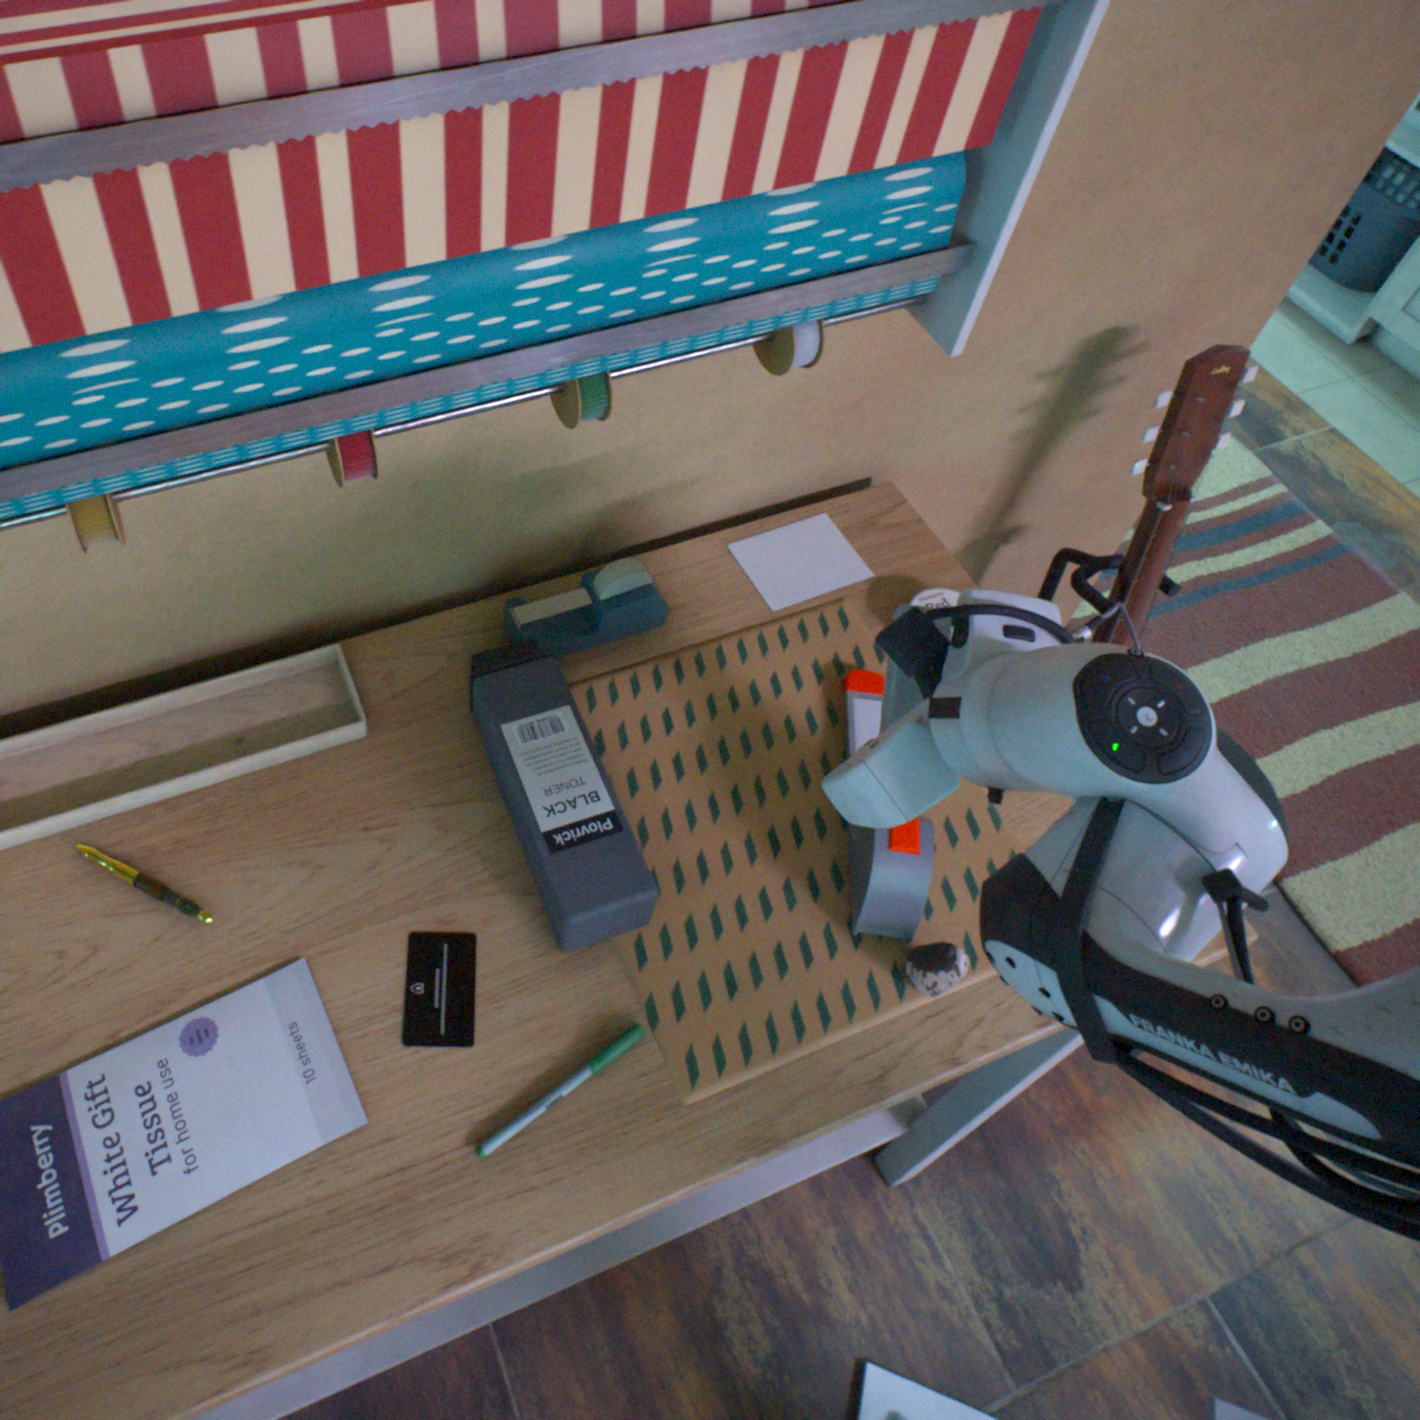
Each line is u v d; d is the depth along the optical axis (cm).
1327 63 105.3
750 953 91.7
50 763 101.0
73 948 90.9
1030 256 109.9
